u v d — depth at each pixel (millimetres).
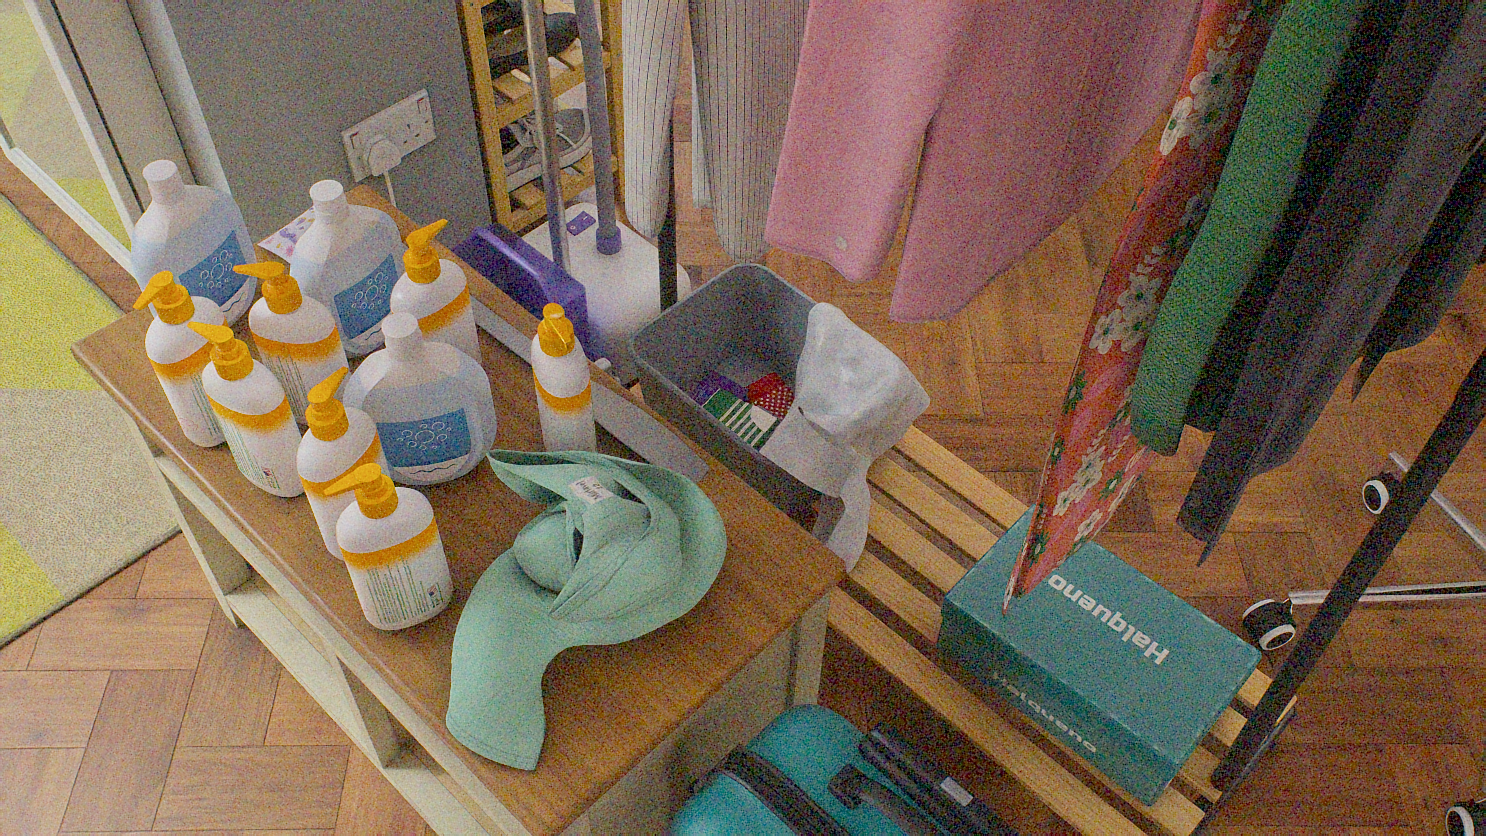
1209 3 839
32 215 2453
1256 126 802
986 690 1871
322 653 1781
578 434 1327
